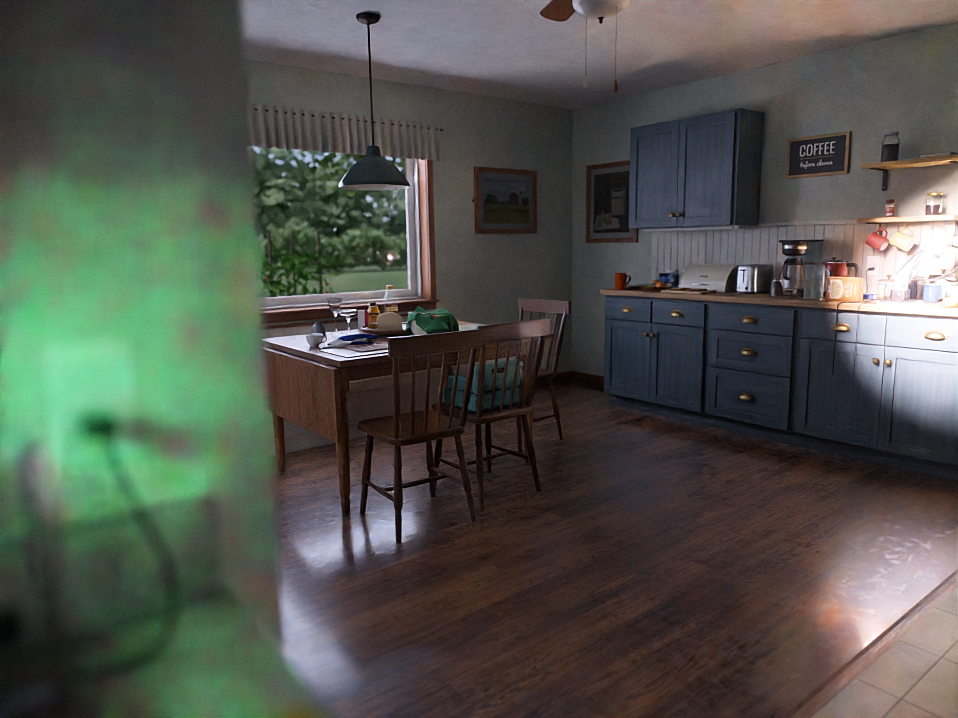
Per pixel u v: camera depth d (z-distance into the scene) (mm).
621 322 5105
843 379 3879
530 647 2162
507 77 4835
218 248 699
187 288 684
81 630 642
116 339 646
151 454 681
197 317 694
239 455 737
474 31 3778
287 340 3776
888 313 3667
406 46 4041
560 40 3972
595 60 4422
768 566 2672
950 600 2400
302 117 4454
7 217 587
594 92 5366
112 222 637
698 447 4224
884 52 4045
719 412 4529
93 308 635
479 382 3182
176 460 697
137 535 663
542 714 1854
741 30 3840
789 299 4061
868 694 1913
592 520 3142
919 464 3697
